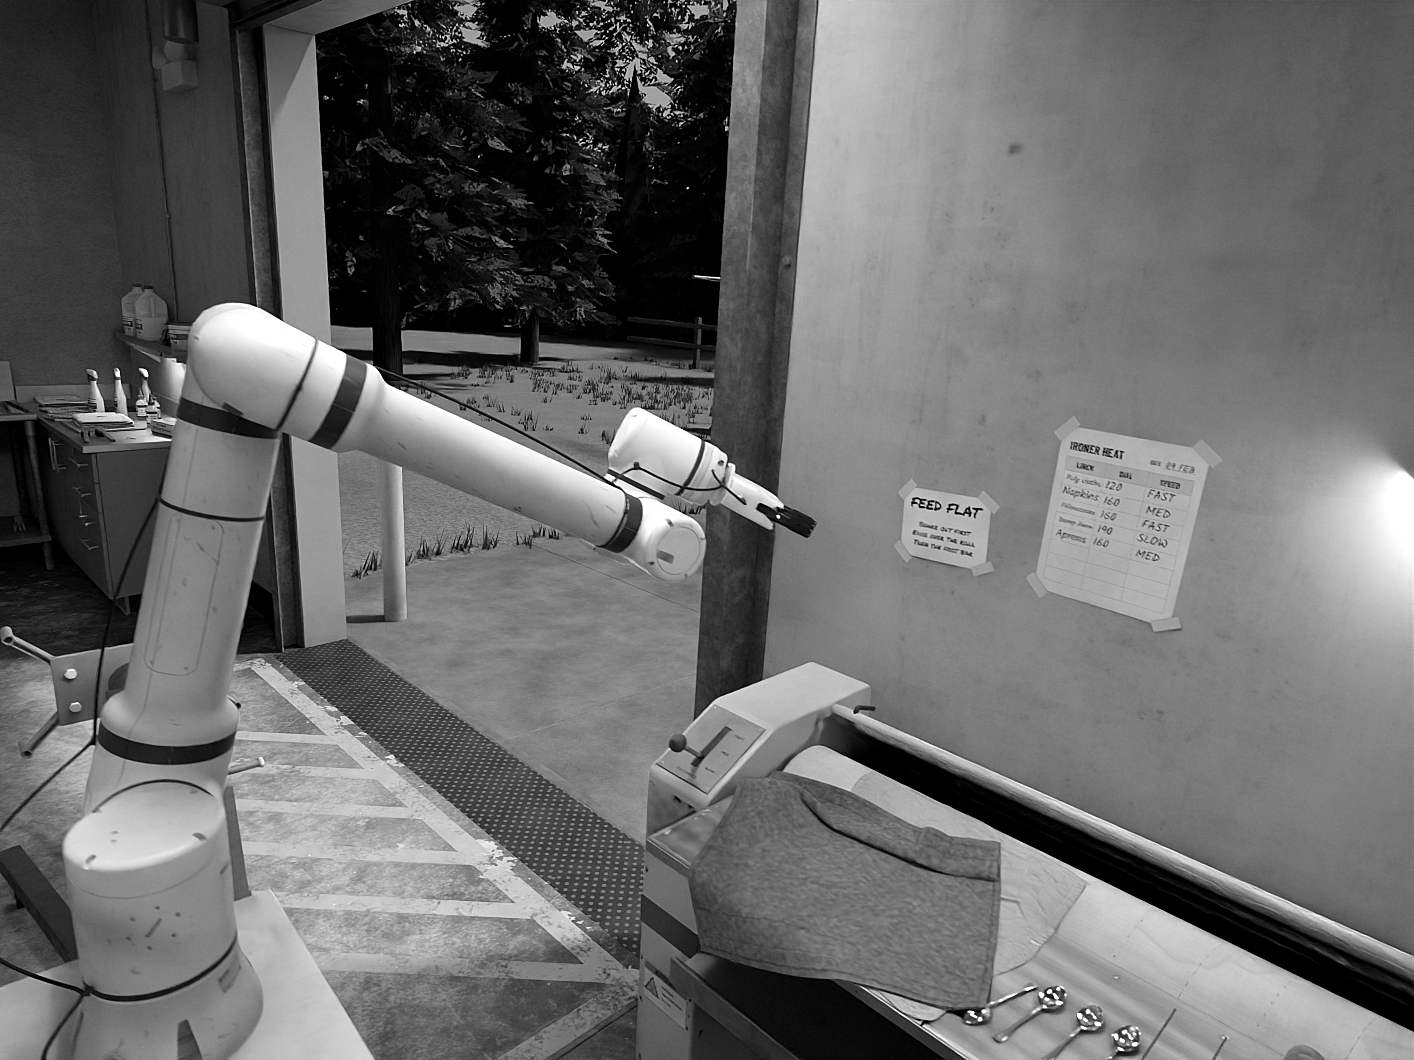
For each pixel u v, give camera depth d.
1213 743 1.471
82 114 5.263
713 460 1.413
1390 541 1.263
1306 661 1.359
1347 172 1.235
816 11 1.784
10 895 2.554
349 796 3.135
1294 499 1.338
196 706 1.143
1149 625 1.514
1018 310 1.591
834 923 1.268
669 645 4.636
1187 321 1.403
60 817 2.918
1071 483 1.570
